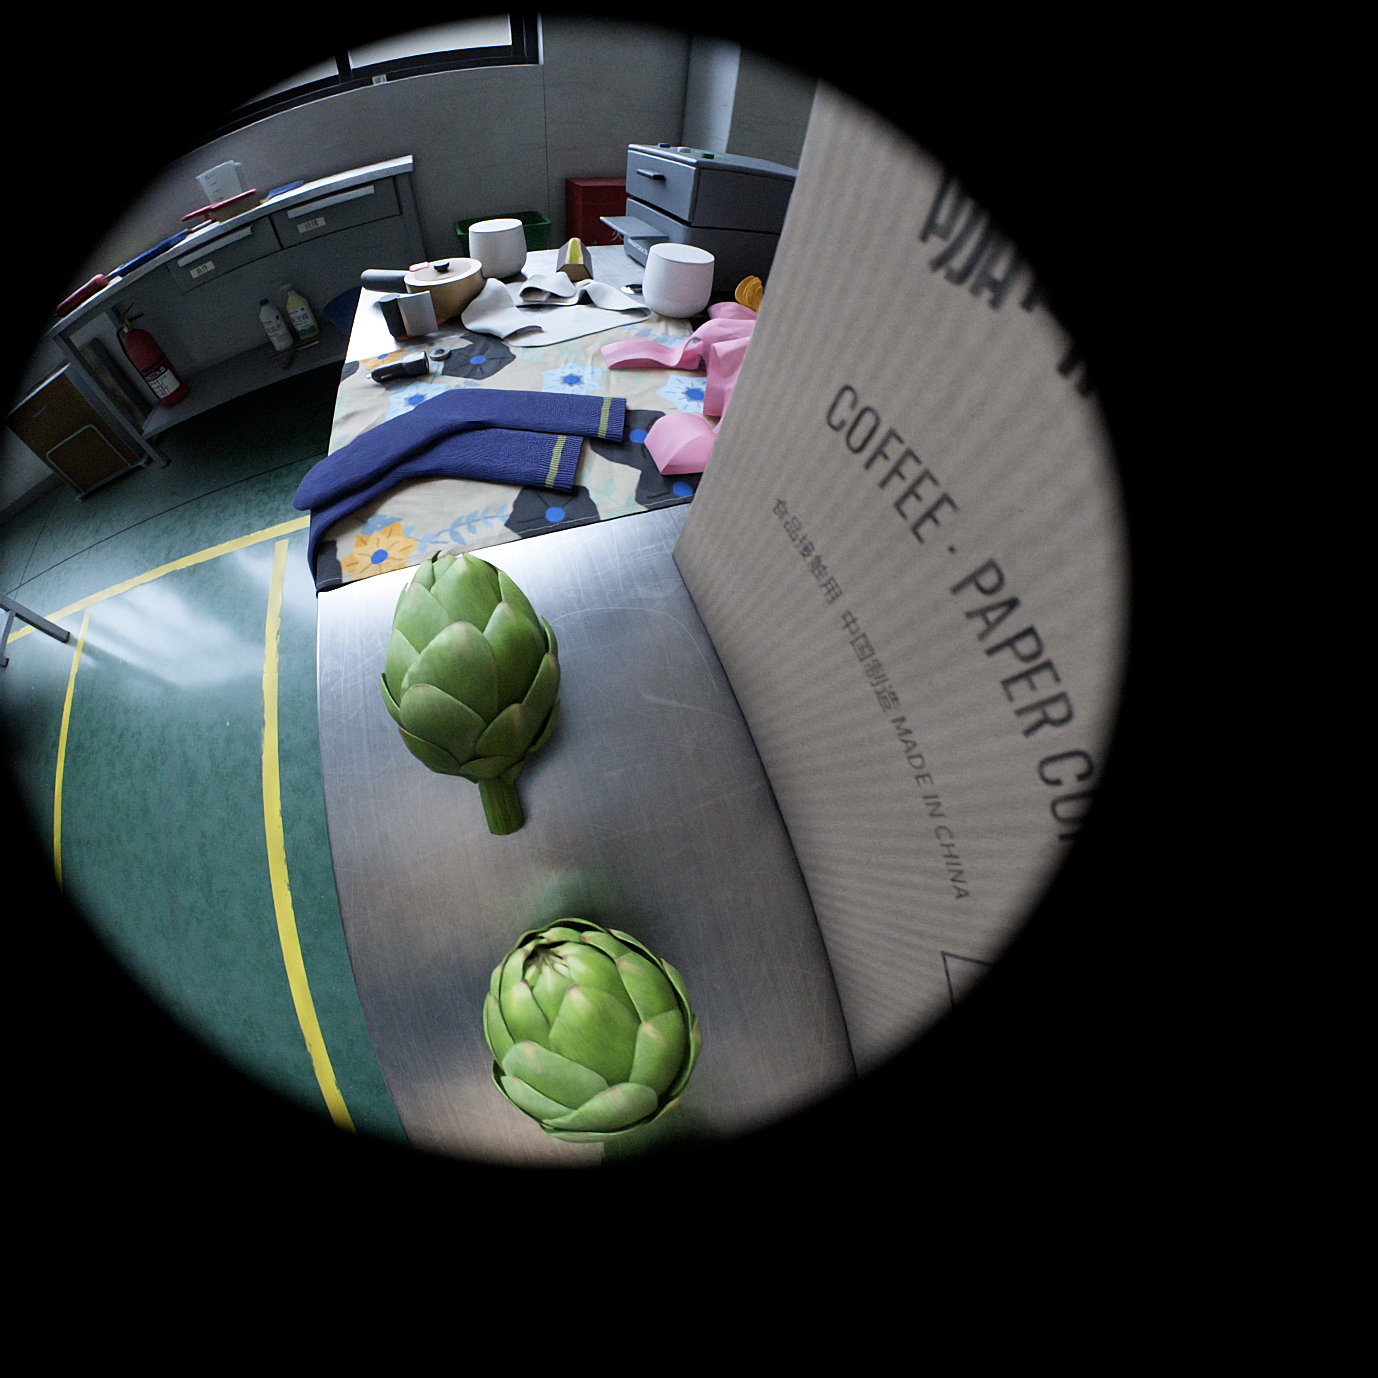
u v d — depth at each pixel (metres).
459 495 0.312
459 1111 0.119
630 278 0.528
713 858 0.188
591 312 0.456
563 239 1.481
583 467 0.322
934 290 0.061
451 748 0.161
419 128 0.944
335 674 0.244
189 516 1.217
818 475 0.125
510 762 0.170
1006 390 0.054
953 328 0.061
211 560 1.110
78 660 0.935
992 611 0.071
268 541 1.134
